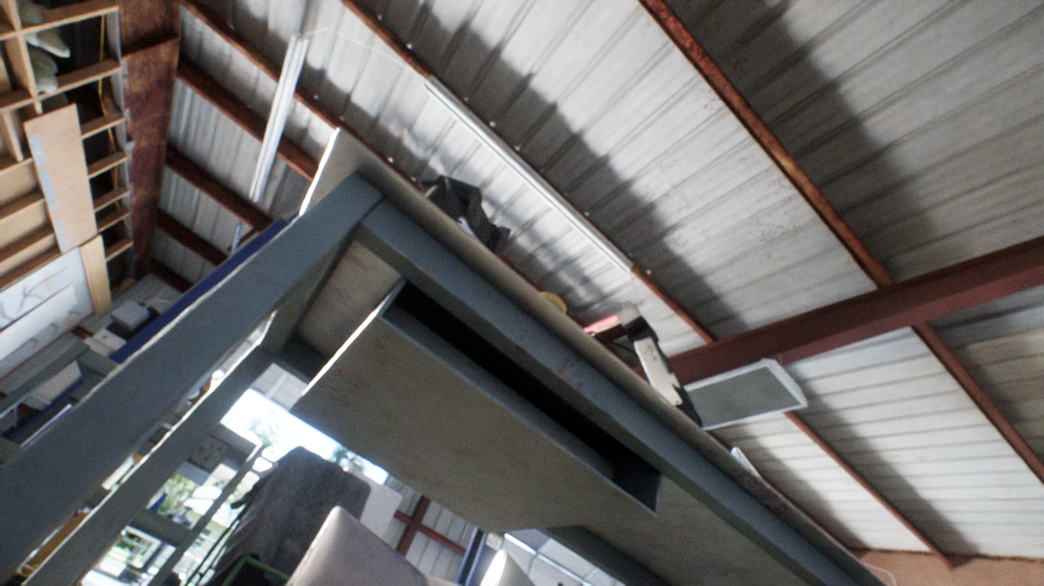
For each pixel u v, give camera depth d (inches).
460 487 36.66
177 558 59.68
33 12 116.22
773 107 120.05
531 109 146.00
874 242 136.56
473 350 31.50
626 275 184.69
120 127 172.19
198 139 208.65
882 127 114.23
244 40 166.45
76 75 140.21
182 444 31.13
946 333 150.25
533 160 160.08
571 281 199.32
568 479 28.97
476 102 151.43
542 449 27.15
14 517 11.77
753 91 119.76
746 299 170.63
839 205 132.36
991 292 115.49
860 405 191.22
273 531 103.39
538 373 26.73
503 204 181.00
